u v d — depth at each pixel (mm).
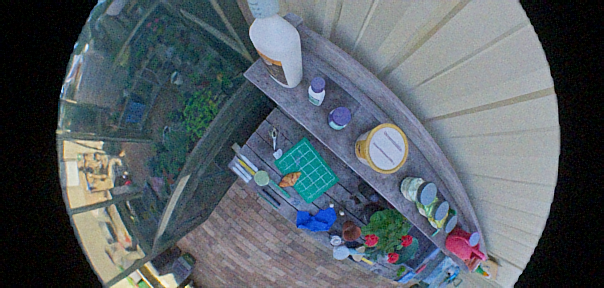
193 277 1558
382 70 366
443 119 294
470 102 171
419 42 203
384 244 510
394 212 532
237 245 1611
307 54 377
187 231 1159
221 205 1634
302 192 773
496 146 154
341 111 307
